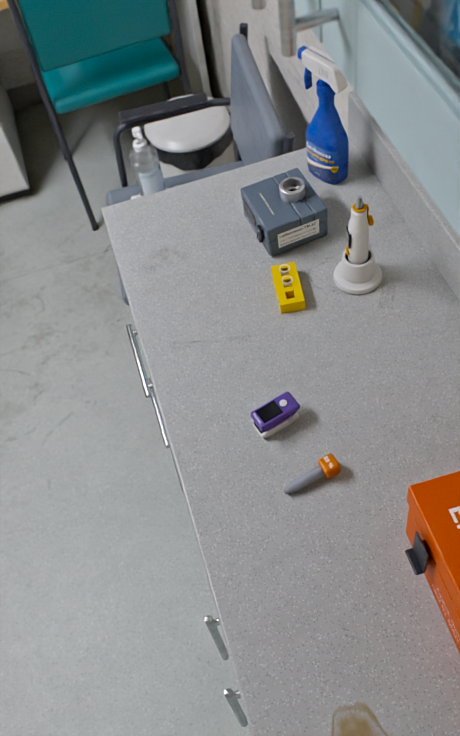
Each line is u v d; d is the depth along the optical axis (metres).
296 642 0.871
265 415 1.021
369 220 1.101
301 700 0.833
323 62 1.182
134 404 2.208
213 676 1.723
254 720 0.826
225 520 0.972
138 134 1.816
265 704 0.835
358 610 0.884
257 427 1.043
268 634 0.879
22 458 2.139
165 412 1.085
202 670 1.734
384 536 0.935
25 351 2.381
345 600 0.893
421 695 0.823
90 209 2.631
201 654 1.755
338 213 1.297
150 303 1.219
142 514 1.988
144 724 1.679
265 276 1.227
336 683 0.839
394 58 0.469
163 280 1.247
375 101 0.521
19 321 2.462
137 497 2.021
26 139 3.065
